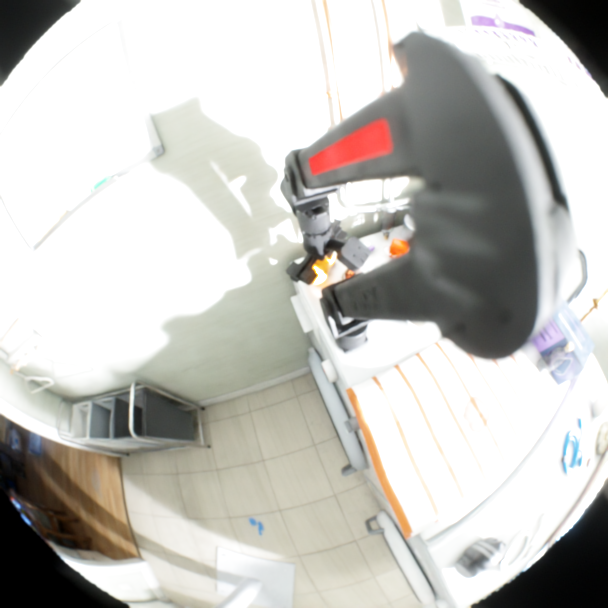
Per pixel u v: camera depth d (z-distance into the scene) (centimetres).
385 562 38.2
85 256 34.6
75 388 65.2
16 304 24.1
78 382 63.0
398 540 24.7
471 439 20.5
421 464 20.7
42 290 31.3
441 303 7.0
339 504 71.5
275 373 115.5
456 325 6.4
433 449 21.7
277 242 55.0
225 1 10.9
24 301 28.1
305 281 37.1
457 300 6.1
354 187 50.3
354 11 16.3
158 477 83.7
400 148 7.4
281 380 123.2
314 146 15.3
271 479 86.1
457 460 19.1
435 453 21.2
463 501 13.9
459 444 20.8
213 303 62.0
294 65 25.5
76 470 67.8
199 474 88.2
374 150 9.2
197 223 43.2
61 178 20.3
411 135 6.4
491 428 20.2
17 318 27.7
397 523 28.6
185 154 31.9
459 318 6.2
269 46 21.3
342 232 42.1
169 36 13.3
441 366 30.5
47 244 26.3
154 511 64.1
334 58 23.4
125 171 27.7
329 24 17.4
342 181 14.1
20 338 31.5
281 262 60.3
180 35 14.1
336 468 86.6
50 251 27.8
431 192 5.5
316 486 80.9
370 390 30.1
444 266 6.3
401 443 23.8
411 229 49.6
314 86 29.7
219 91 25.6
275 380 120.8
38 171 15.3
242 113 30.3
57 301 36.3
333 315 31.1
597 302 12.7
